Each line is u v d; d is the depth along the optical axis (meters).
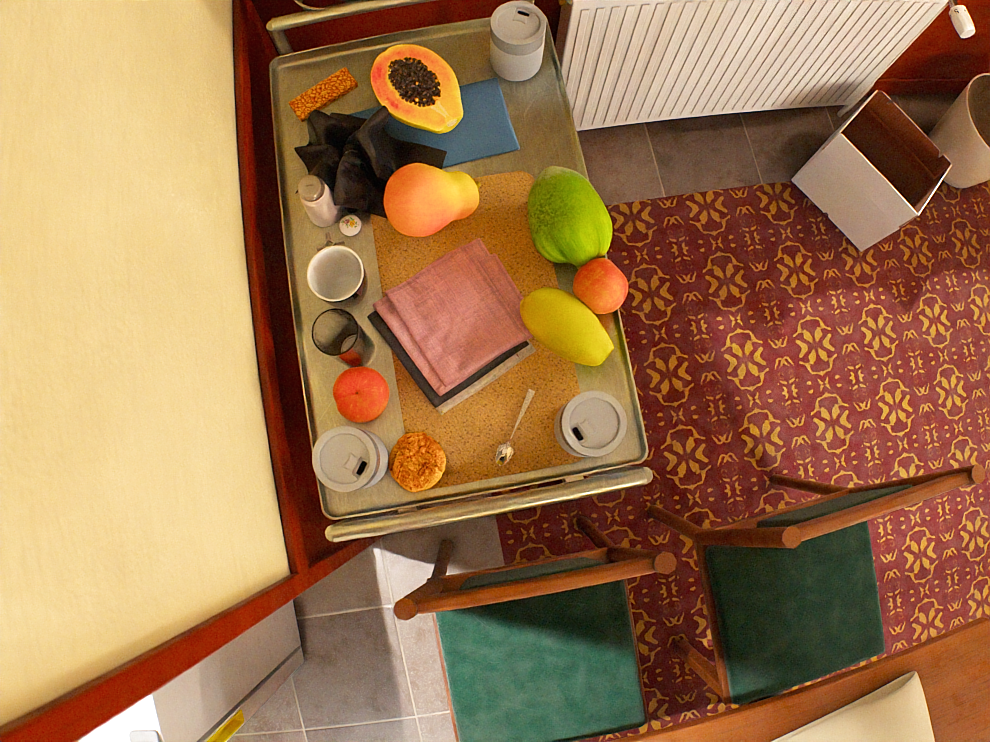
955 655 1.047
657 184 1.964
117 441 0.518
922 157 1.735
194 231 0.777
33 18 0.435
